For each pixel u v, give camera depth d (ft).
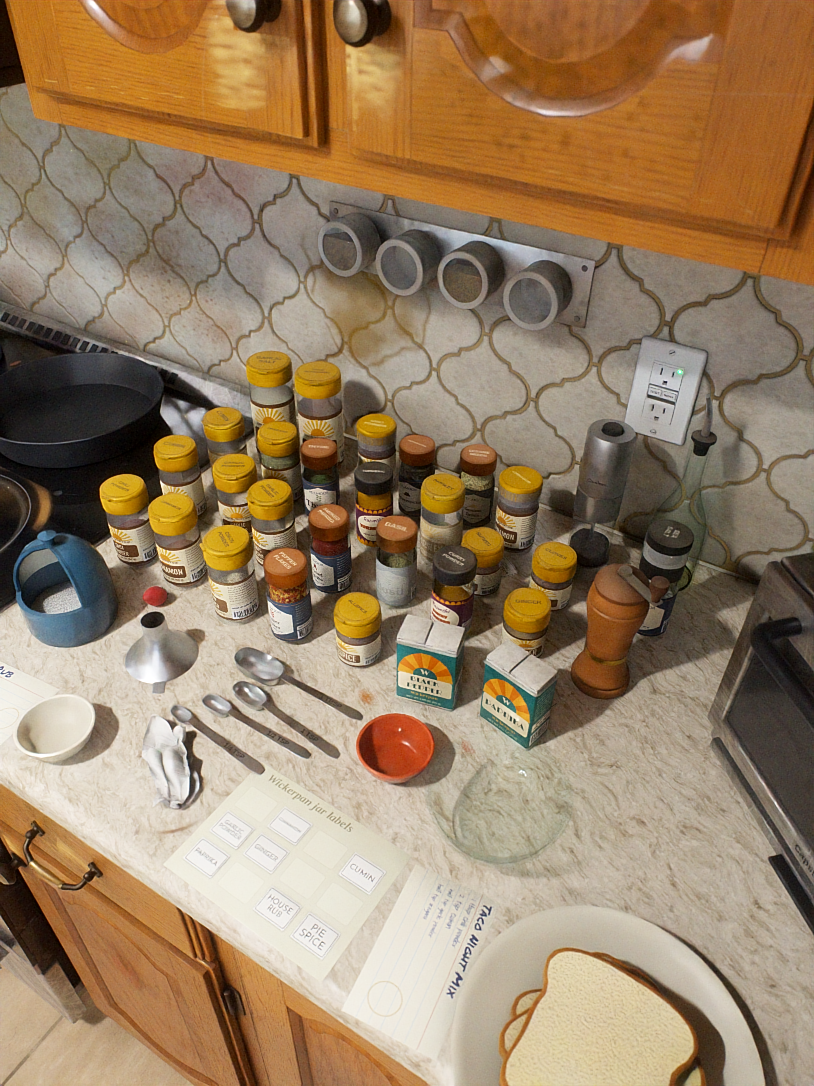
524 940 2.080
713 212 1.557
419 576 3.176
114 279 4.204
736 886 2.240
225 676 2.778
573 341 3.025
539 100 1.628
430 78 1.704
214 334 4.033
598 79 1.555
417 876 2.246
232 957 2.686
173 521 2.879
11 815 2.950
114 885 2.718
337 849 2.302
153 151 3.595
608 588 2.468
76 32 2.128
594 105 1.575
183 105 2.075
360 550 3.289
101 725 2.615
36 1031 4.663
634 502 3.271
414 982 2.035
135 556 3.129
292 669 2.806
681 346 2.806
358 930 2.131
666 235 1.691
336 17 1.638
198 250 3.779
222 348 4.058
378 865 2.268
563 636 2.945
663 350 2.840
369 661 2.797
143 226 3.895
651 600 2.392
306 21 1.806
